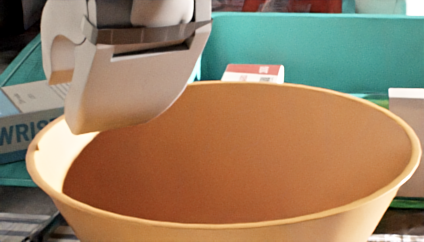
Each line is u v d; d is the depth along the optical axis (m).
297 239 0.658
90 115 0.725
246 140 0.874
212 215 0.868
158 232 0.648
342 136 0.835
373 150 0.803
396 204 0.907
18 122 1.001
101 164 0.829
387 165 0.776
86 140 0.824
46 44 0.748
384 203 0.700
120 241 0.672
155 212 0.853
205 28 0.711
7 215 0.906
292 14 1.148
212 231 0.640
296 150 0.859
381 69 1.139
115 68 0.697
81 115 0.721
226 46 1.158
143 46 0.700
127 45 0.691
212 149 0.874
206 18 0.709
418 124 0.885
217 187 0.871
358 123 0.825
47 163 0.765
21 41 1.391
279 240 0.653
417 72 1.134
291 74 1.154
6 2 1.467
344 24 1.136
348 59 1.142
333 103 0.847
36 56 1.324
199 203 0.868
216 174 0.872
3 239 0.864
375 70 1.140
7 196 0.944
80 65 0.698
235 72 1.070
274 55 1.153
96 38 0.670
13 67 1.286
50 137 0.788
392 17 1.128
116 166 0.840
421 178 0.897
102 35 0.670
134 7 0.671
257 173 0.869
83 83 0.698
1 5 1.450
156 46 0.708
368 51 1.138
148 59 0.705
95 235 0.687
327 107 0.849
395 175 0.749
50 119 1.013
